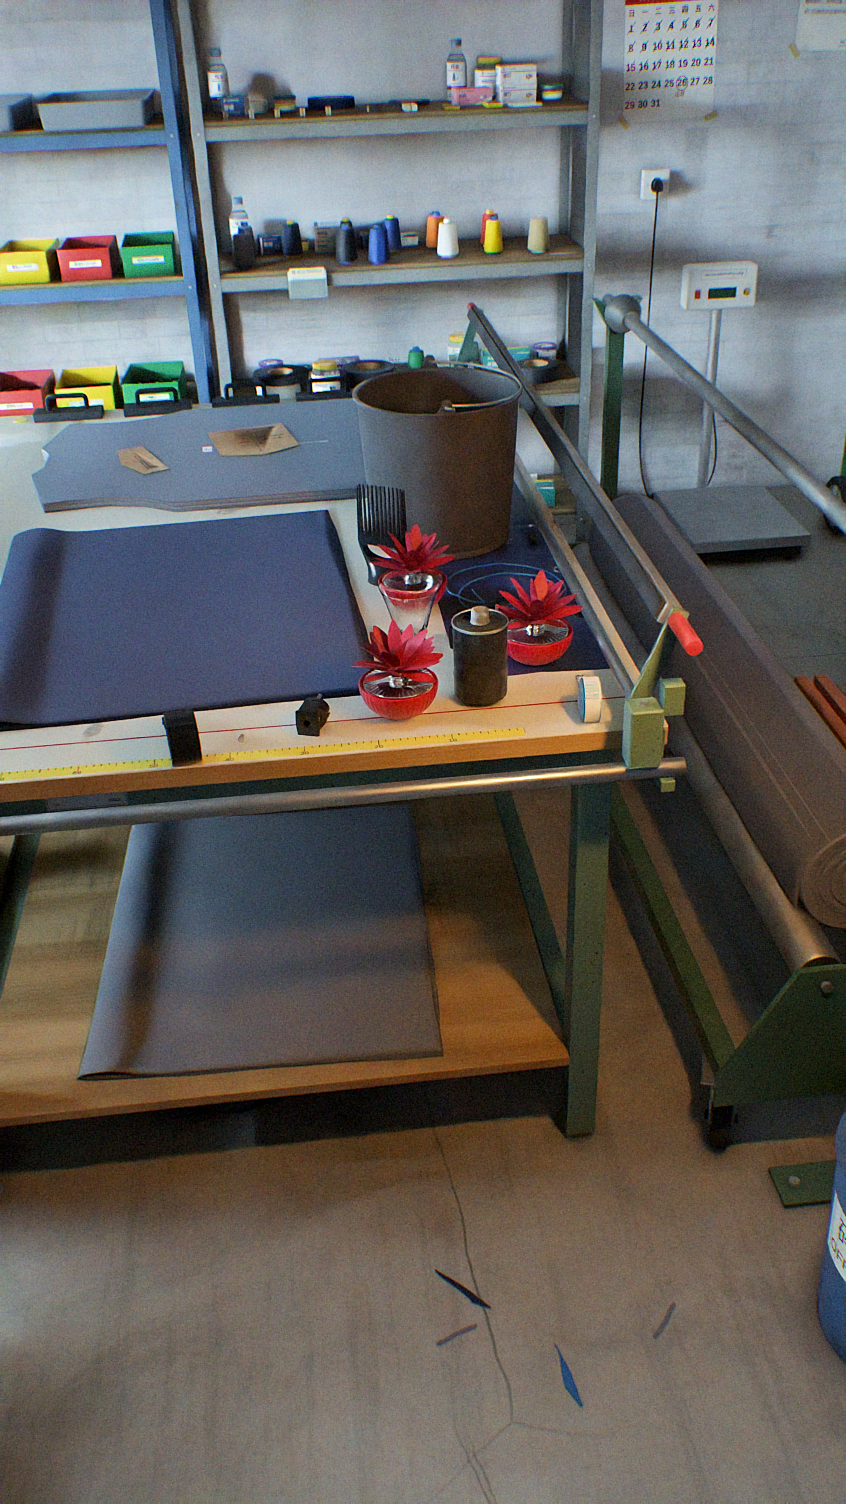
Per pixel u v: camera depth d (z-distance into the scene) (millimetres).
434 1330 1934
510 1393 1845
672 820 3057
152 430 2904
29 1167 2223
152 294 3946
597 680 1752
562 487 4671
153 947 2375
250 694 1866
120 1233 2100
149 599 2161
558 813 3097
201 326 4036
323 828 2699
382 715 1776
